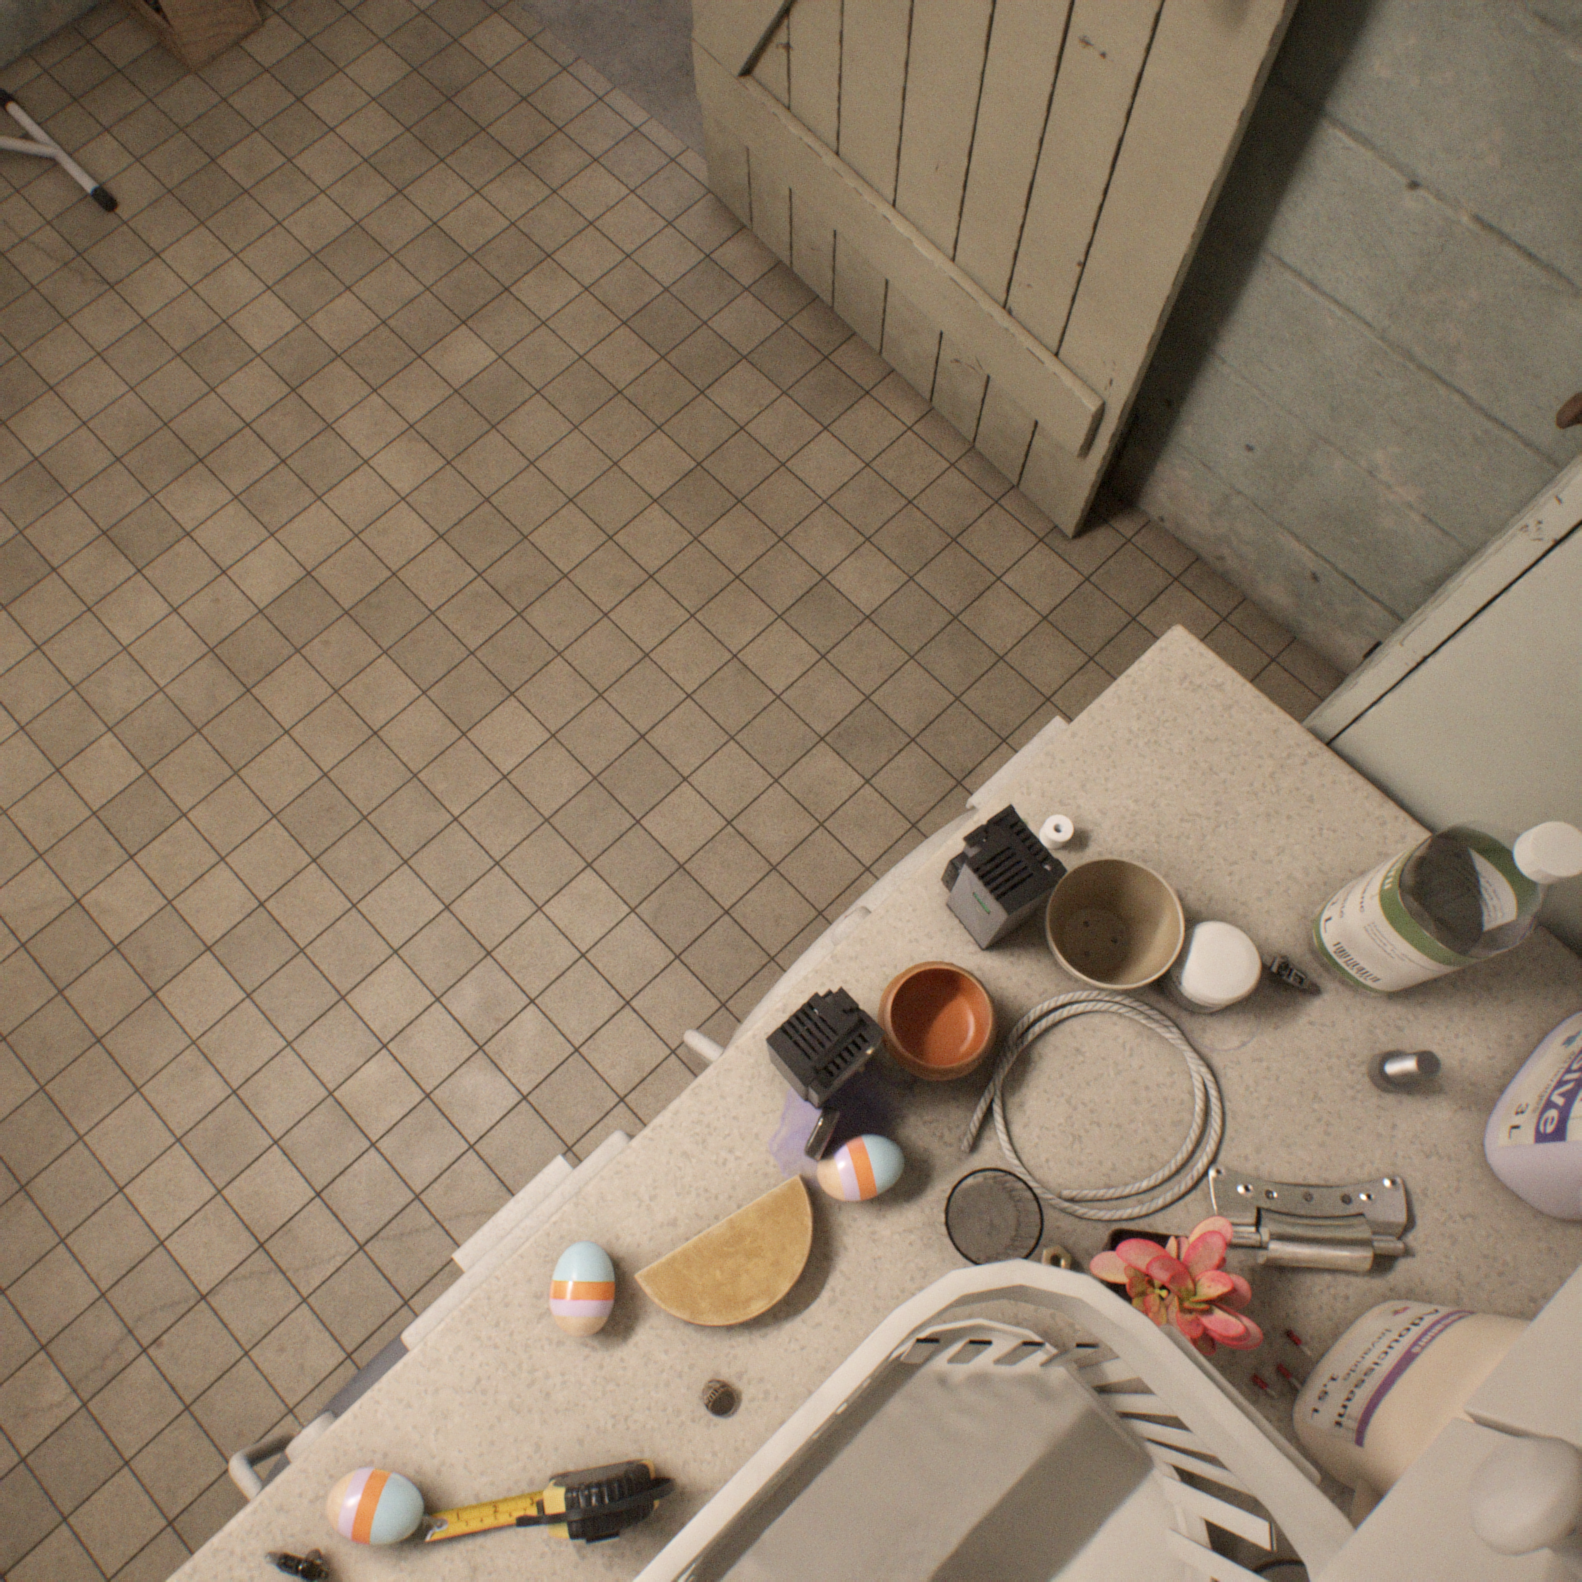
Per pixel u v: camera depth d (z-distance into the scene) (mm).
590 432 2216
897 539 2133
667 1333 940
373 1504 873
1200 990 944
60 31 2521
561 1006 1918
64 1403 1777
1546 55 1158
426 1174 1852
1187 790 1050
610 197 2363
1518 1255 935
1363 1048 983
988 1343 800
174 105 2462
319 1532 909
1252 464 1841
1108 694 1078
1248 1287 870
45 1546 1724
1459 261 1368
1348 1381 852
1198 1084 973
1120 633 2068
